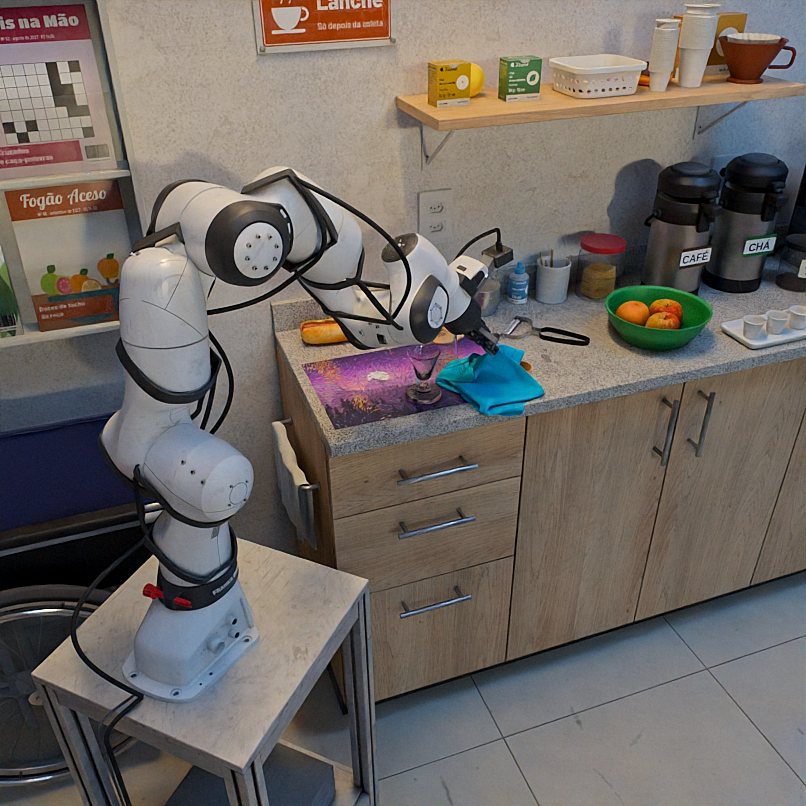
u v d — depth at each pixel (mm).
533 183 1848
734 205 1851
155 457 1047
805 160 2089
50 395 1711
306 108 1586
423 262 1266
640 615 2083
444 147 1728
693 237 1798
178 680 1159
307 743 1910
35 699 1678
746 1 1795
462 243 1866
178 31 1440
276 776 1569
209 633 1174
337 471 1489
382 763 1862
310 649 1234
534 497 1711
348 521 1563
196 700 1157
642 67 1574
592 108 1537
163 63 1458
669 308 1723
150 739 1144
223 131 1555
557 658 2117
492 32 1635
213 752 1084
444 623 1825
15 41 1342
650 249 1870
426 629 1814
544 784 1812
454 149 1738
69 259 1538
